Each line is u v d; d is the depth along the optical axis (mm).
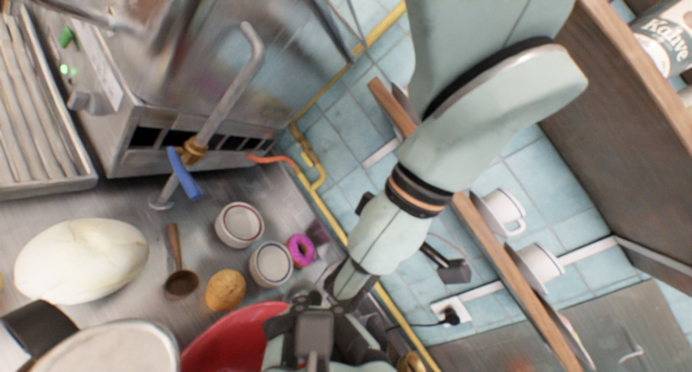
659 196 244
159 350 79
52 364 56
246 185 558
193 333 285
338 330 162
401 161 151
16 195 206
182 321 283
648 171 240
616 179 297
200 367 252
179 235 348
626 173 274
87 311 214
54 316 74
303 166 618
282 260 473
